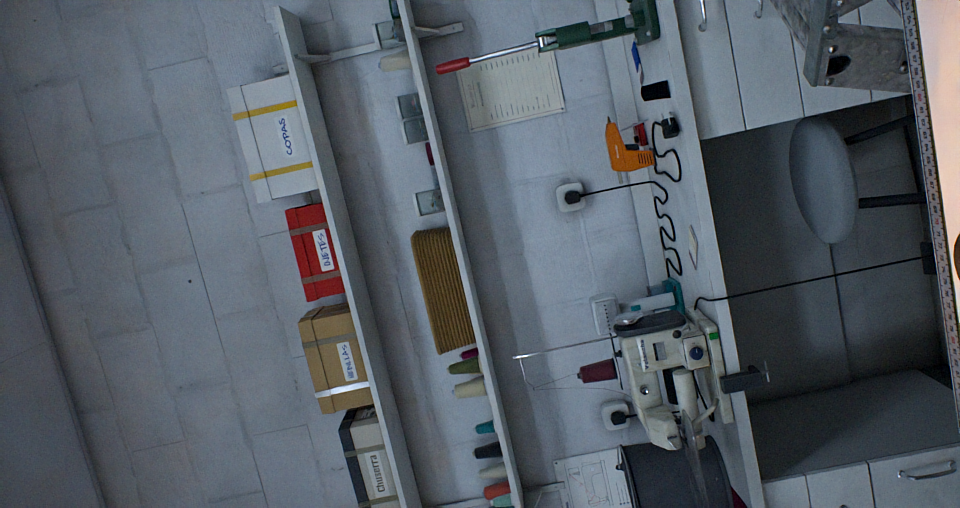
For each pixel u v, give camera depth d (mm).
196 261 2637
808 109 1949
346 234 2487
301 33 2475
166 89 2549
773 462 2204
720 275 1986
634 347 2152
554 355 2652
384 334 2658
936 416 2254
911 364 2620
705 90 1949
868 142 2510
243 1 2498
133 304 2667
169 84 2546
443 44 2500
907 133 2223
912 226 2547
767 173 2503
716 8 1917
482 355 2410
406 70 2515
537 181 2560
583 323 2632
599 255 2593
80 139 2583
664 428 2068
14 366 2475
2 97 2569
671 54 1904
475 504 2731
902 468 2089
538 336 2643
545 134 2536
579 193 2518
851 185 1971
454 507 2735
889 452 2116
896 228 2550
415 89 2525
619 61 2476
